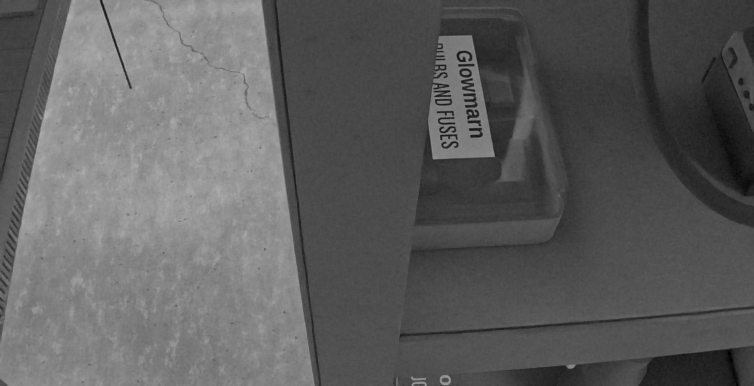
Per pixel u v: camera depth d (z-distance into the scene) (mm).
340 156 203
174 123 2328
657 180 376
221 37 2529
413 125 194
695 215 365
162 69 2447
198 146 2283
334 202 222
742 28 372
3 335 1927
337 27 163
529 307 337
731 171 380
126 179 2211
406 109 188
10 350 1905
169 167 2238
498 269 347
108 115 2339
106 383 1872
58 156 2249
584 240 356
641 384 665
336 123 191
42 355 1903
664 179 376
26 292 2000
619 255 352
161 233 2116
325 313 288
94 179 2208
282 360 1927
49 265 2048
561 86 408
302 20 160
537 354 355
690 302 339
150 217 2143
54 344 1922
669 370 672
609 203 368
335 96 182
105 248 2084
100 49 2491
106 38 2519
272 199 2189
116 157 2253
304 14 159
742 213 288
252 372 1906
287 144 197
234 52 2493
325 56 170
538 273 346
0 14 1327
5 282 1080
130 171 2227
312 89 179
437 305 336
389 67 175
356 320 296
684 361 677
